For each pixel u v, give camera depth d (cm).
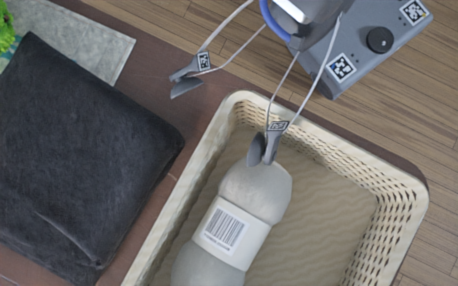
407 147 139.8
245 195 53.9
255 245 55.1
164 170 61.7
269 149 49.3
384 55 126.9
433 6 144.4
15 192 58.7
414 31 127.5
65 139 59.8
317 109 141.0
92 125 60.1
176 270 54.6
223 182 56.5
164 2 144.4
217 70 64.5
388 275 50.2
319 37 44.3
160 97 64.1
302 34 44.0
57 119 60.1
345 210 62.1
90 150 60.0
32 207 58.4
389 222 56.6
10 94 61.1
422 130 140.3
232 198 54.7
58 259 60.2
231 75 64.4
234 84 64.3
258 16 144.0
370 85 141.7
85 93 60.4
